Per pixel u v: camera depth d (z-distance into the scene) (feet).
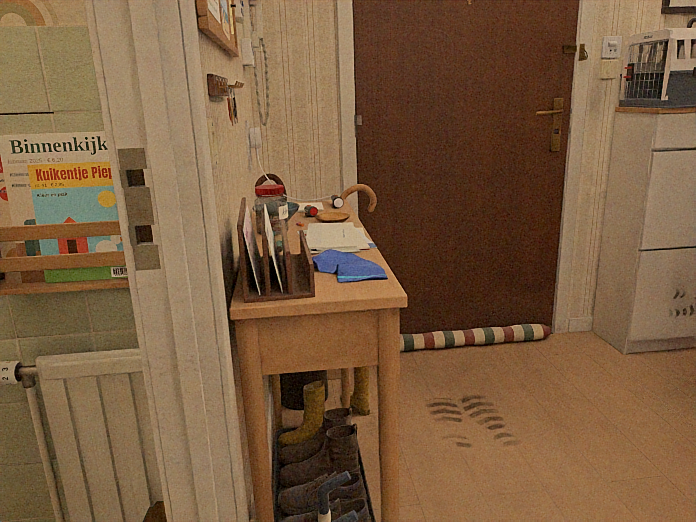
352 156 7.488
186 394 2.662
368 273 3.363
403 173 7.686
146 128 2.287
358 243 3.980
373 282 3.244
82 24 3.298
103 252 3.418
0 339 3.770
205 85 2.852
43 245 3.471
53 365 3.639
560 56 7.489
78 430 3.823
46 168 3.385
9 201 3.419
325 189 7.612
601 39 7.491
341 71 7.149
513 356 8.002
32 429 3.987
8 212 3.450
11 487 4.102
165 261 2.460
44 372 3.642
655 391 6.977
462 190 7.866
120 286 3.489
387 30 7.112
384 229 7.889
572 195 8.058
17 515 4.177
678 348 8.065
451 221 7.981
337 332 3.101
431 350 8.266
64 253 3.496
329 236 4.140
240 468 2.960
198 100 2.334
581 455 5.811
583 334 8.641
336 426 5.690
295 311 2.962
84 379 3.693
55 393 3.696
